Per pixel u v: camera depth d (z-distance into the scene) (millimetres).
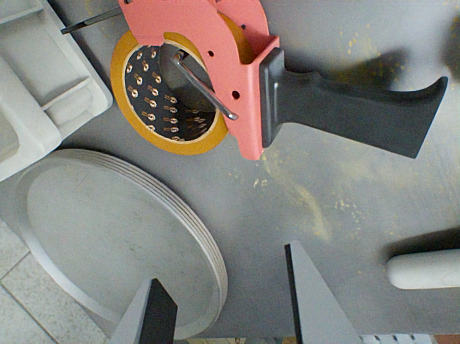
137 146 406
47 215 507
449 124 279
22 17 325
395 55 268
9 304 585
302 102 263
